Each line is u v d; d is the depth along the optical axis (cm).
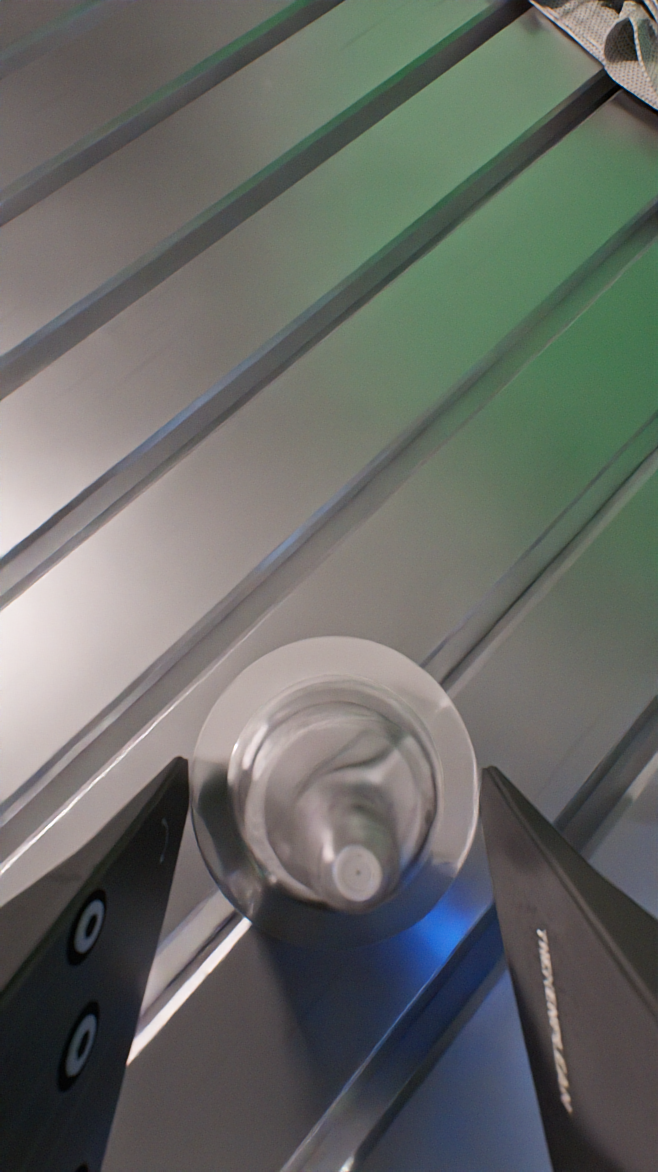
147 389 11.8
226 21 14.7
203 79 14.6
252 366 12.4
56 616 10.5
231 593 10.8
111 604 10.6
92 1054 6.1
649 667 10.8
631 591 11.2
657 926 5.5
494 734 10.3
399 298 12.7
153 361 12.0
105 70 14.1
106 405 11.7
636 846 9.9
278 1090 8.7
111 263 12.6
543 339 14.1
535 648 10.8
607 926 5.4
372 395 12.0
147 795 7.9
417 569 11.1
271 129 13.9
